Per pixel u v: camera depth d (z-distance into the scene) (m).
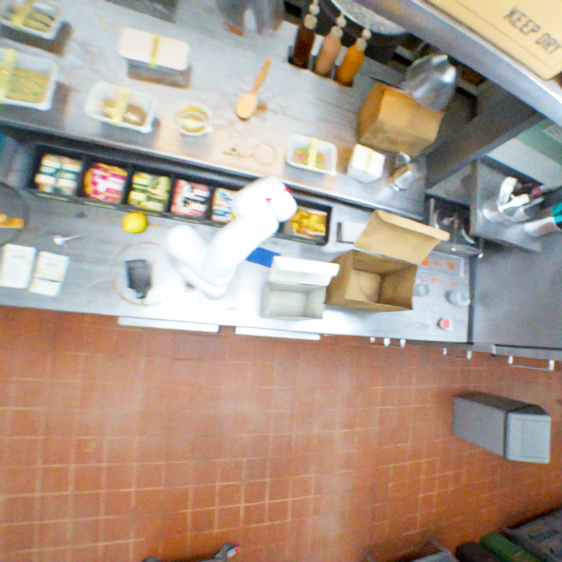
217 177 1.110
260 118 1.049
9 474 1.313
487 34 0.379
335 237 1.322
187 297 1.045
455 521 2.634
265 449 1.947
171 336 1.738
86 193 0.902
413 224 0.938
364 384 2.307
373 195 1.248
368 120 1.146
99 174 0.904
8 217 0.802
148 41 0.837
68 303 0.872
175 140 0.917
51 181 0.832
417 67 0.817
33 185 0.819
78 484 1.454
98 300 0.913
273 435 1.979
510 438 2.091
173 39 0.871
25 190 0.785
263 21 0.632
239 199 0.687
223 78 0.992
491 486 2.859
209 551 1.731
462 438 2.535
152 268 0.996
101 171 0.909
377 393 2.352
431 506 2.522
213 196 1.095
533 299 1.309
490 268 1.561
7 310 1.361
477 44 0.384
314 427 2.110
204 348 1.822
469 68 2.720
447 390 2.663
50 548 1.362
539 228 1.163
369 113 1.149
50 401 1.428
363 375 2.308
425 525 2.484
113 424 1.561
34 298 0.828
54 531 1.378
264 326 1.167
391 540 2.326
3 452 1.309
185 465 1.718
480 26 0.368
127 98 0.804
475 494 2.759
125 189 0.918
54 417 1.430
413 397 2.500
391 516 2.340
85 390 1.510
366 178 1.179
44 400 1.416
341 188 1.184
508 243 1.183
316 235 1.272
